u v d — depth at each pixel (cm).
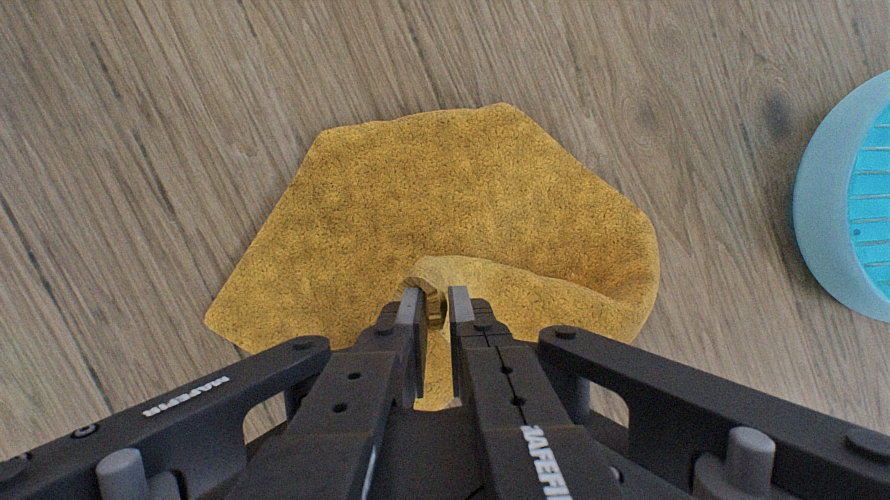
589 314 17.8
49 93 19.4
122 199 20.1
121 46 19.4
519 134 19.1
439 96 20.4
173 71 19.6
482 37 20.2
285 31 19.7
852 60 21.3
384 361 7.0
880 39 21.3
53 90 19.4
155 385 21.0
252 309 20.5
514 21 20.2
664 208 21.5
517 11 20.2
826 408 23.1
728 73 21.0
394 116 20.4
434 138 19.3
